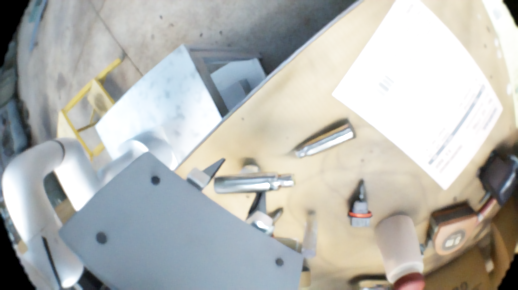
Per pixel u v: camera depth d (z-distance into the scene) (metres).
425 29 0.163
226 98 0.898
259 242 0.133
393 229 0.231
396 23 0.171
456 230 0.198
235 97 0.887
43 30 1.351
